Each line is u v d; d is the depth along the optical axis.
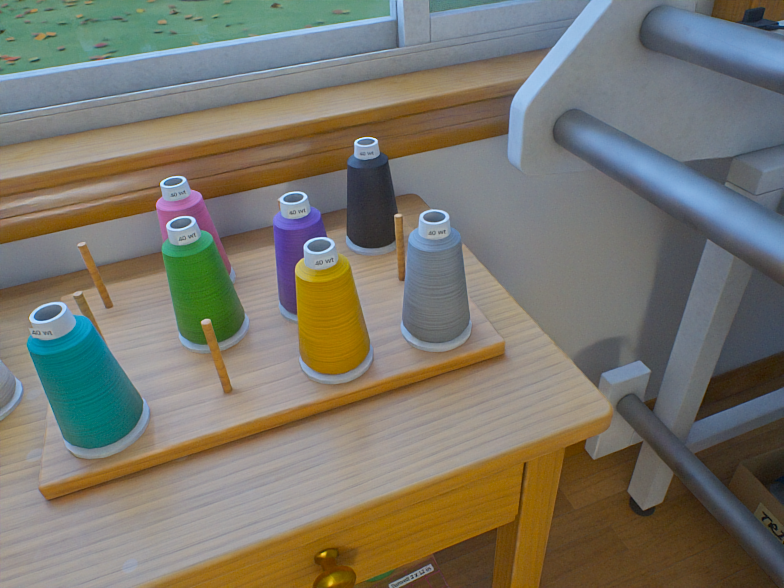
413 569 0.947
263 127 0.640
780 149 0.777
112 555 0.393
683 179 0.497
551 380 0.495
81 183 0.637
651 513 1.209
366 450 0.449
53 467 0.434
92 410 0.418
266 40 0.712
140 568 0.385
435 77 0.740
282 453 0.452
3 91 0.646
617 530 1.190
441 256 0.460
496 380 0.499
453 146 0.786
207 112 0.688
